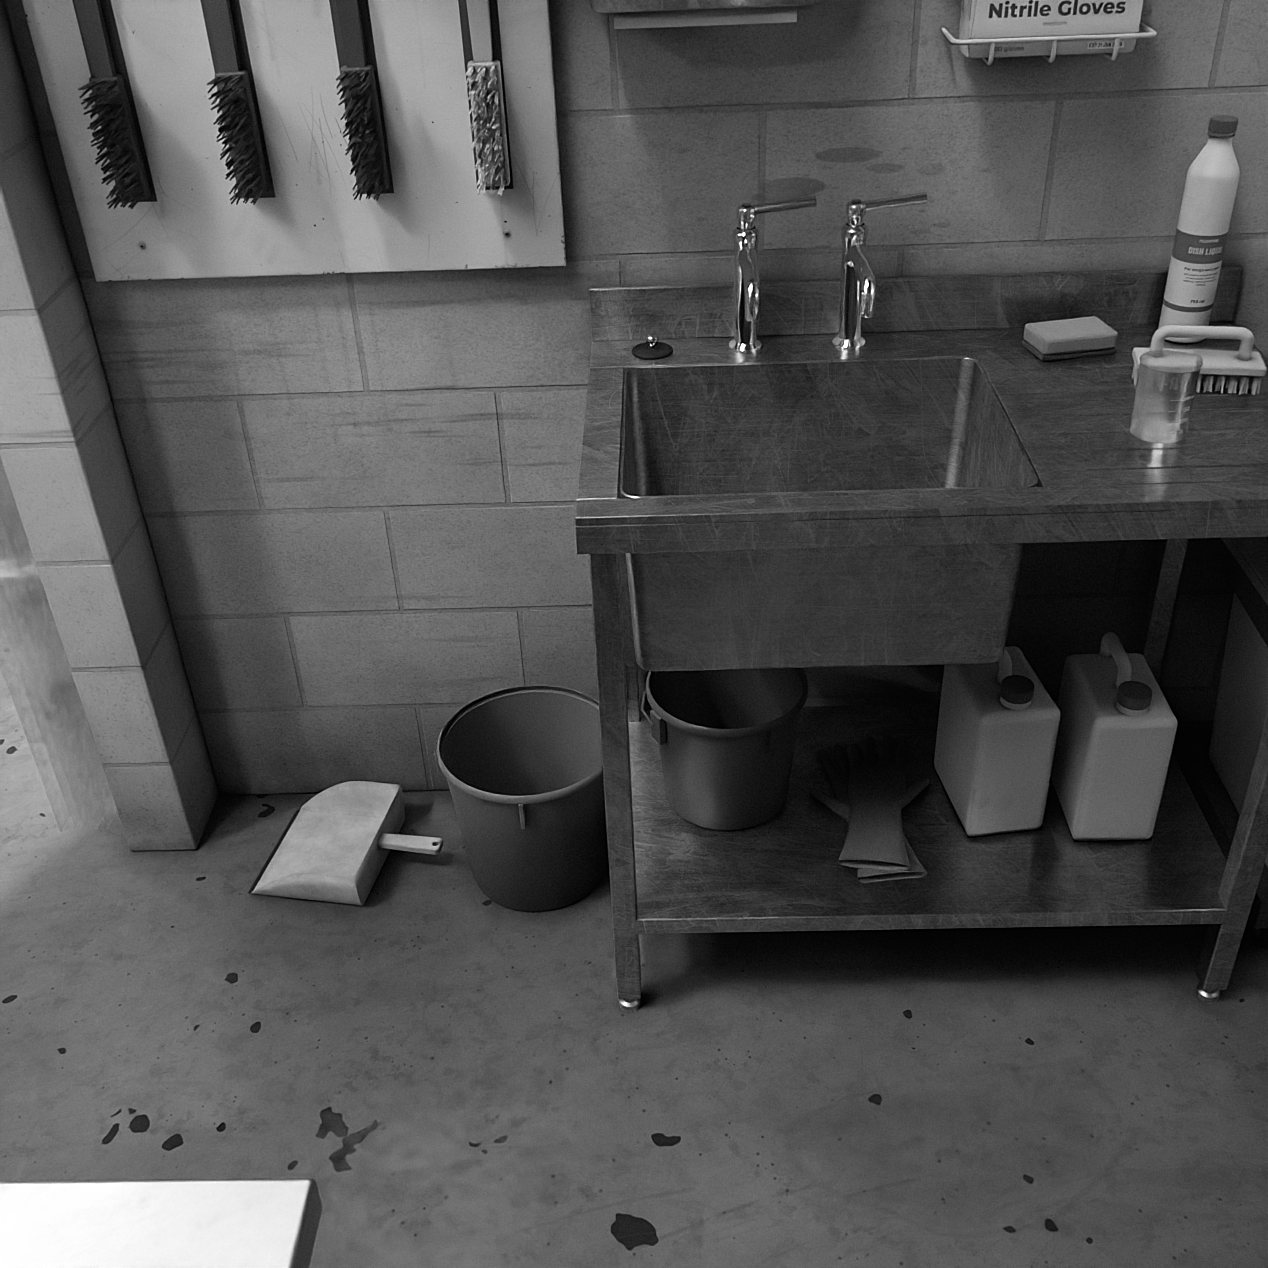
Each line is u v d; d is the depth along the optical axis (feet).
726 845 6.882
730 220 6.343
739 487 6.666
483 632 7.663
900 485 6.648
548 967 7.118
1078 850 6.756
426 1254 5.807
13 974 7.220
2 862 7.947
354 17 5.721
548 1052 6.664
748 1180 6.042
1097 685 6.595
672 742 6.730
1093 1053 6.537
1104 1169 6.020
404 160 6.106
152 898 7.653
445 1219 5.940
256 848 7.964
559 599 7.533
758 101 6.045
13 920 7.551
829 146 6.150
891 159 6.178
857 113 6.068
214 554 7.399
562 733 7.753
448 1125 6.338
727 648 5.719
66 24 5.806
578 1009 6.879
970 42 5.623
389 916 7.467
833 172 6.214
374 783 8.028
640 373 6.361
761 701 7.247
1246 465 5.310
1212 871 6.600
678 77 5.993
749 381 6.376
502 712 7.672
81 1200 2.831
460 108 5.978
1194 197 5.983
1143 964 6.983
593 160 6.198
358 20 5.727
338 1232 5.908
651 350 6.440
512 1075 6.559
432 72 5.895
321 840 7.981
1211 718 7.937
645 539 5.222
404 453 7.042
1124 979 6.906
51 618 10.143
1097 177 6.211
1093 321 6.322
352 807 8.153
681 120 6.095
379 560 7.407
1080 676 6.675
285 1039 6.792
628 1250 5.788
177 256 6.366
